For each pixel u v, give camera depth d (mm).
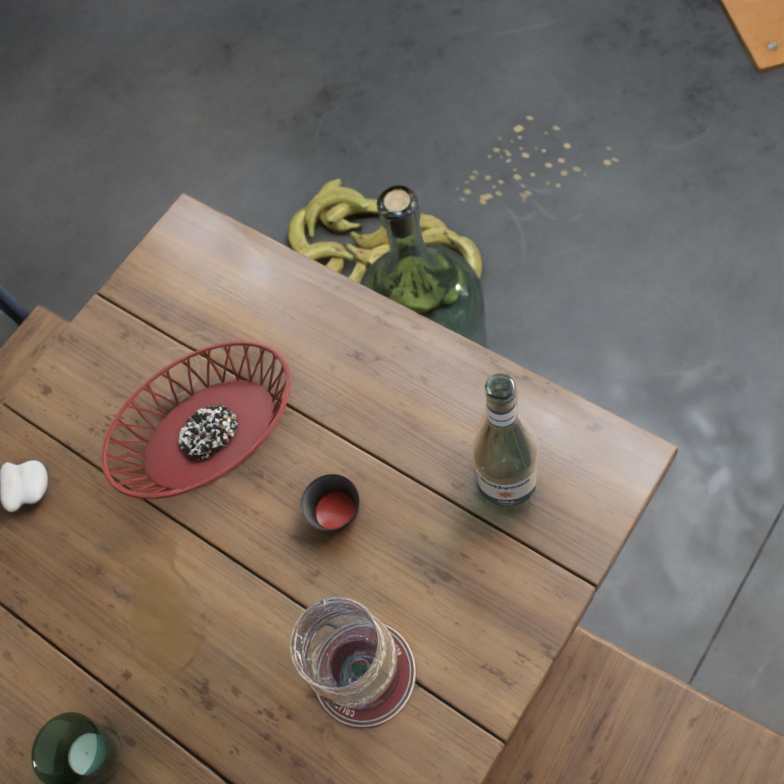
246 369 1094
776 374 1806
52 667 972
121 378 1112
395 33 2325
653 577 1672
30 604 1005
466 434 1022
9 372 1488
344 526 959
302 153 2199
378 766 888
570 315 1921
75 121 2341
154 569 1003
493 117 2170
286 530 1002
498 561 958
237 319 1126
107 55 2427
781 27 2155
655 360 1853
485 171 2106
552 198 2051
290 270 1146
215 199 2175
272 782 895
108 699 950
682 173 2034
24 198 2254
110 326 1146
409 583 960
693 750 1123
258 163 2204
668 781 1112
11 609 1006
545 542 960
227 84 2326
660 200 2012
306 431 1050
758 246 1932
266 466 1038
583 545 953
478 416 1030
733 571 1658
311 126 2231
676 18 2225
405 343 1081
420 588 956
